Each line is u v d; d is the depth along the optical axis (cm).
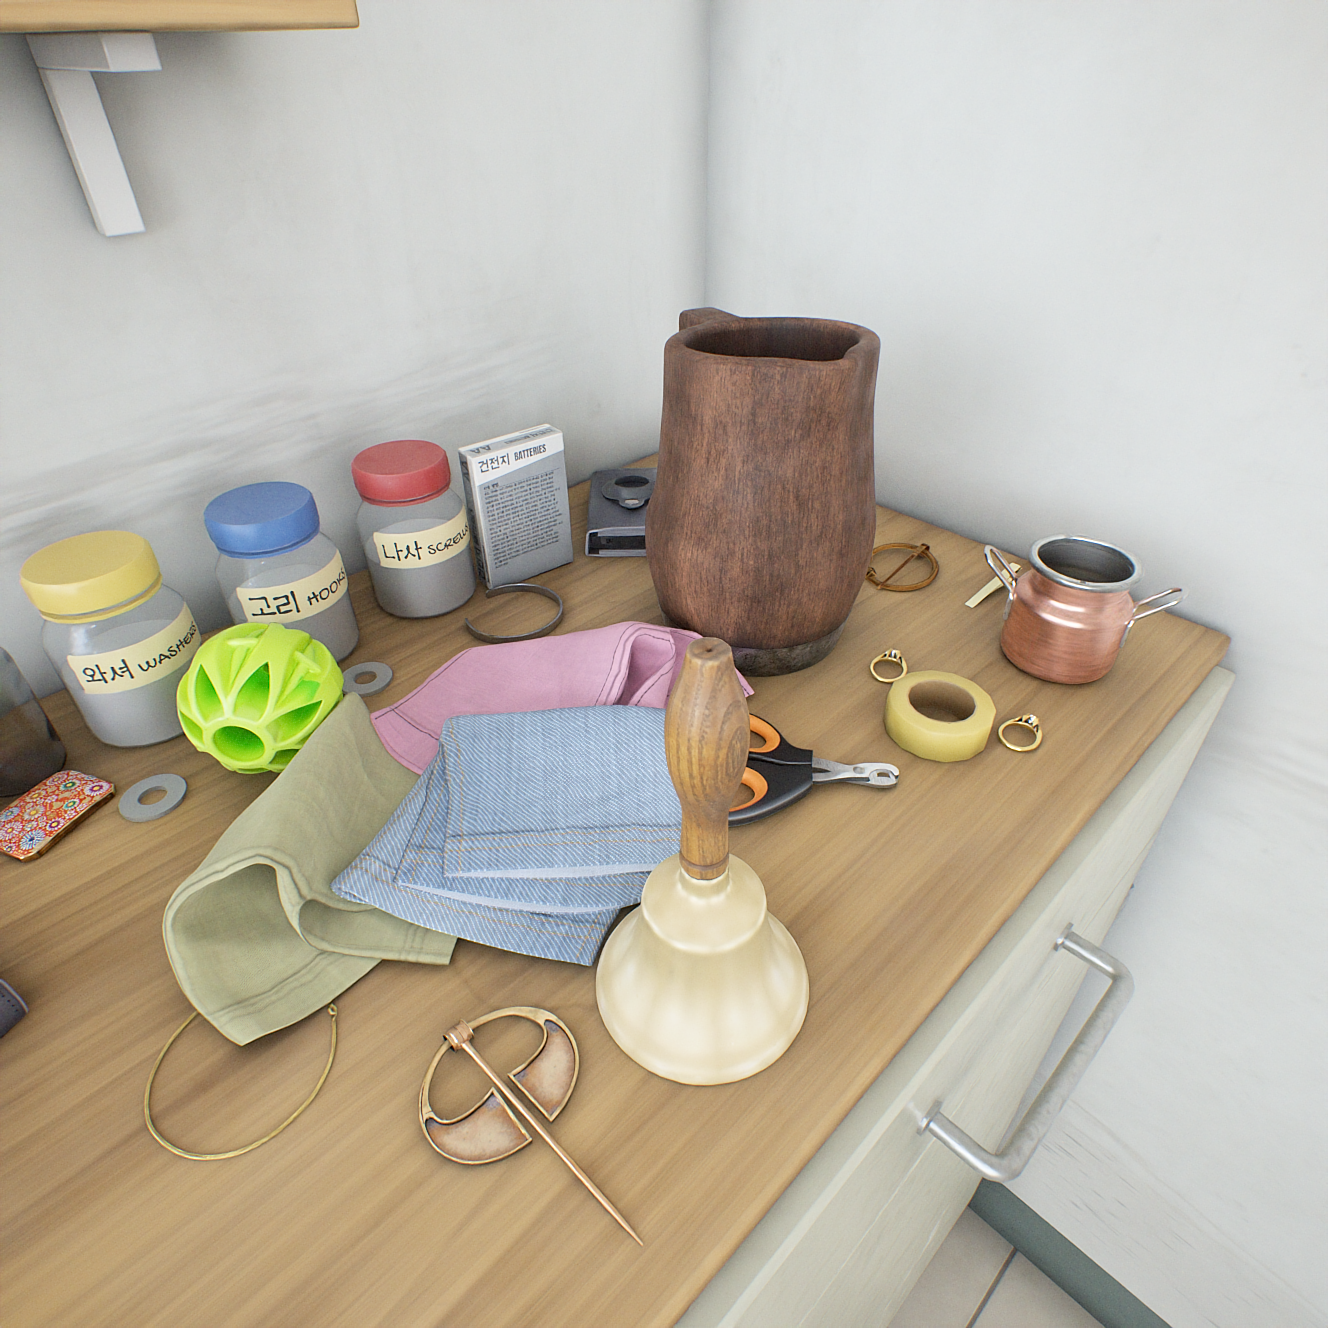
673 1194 26.7
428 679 47.0
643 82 58.2
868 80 53.6
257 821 33.5
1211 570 51.3
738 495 40.9
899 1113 30.1
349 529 57.0
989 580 56.3
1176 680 47.4
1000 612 53.2
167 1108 29.0
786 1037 30.3
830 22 53.8
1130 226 46.7
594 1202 26.5
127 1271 25.2
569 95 54.8
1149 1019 69.6
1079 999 74.3
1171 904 63.4
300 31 43.0
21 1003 31.5
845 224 59.0
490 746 39.7
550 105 54.1
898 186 55.1
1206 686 48.7
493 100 51.4
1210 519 50.2
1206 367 47.0
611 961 32.3
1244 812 56.3
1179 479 50.4
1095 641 44.9
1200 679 48.0
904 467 63.9
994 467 58.7
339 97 45.5
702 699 23.3
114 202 39.3
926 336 58.2
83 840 38.8
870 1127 29.3
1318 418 44.3
